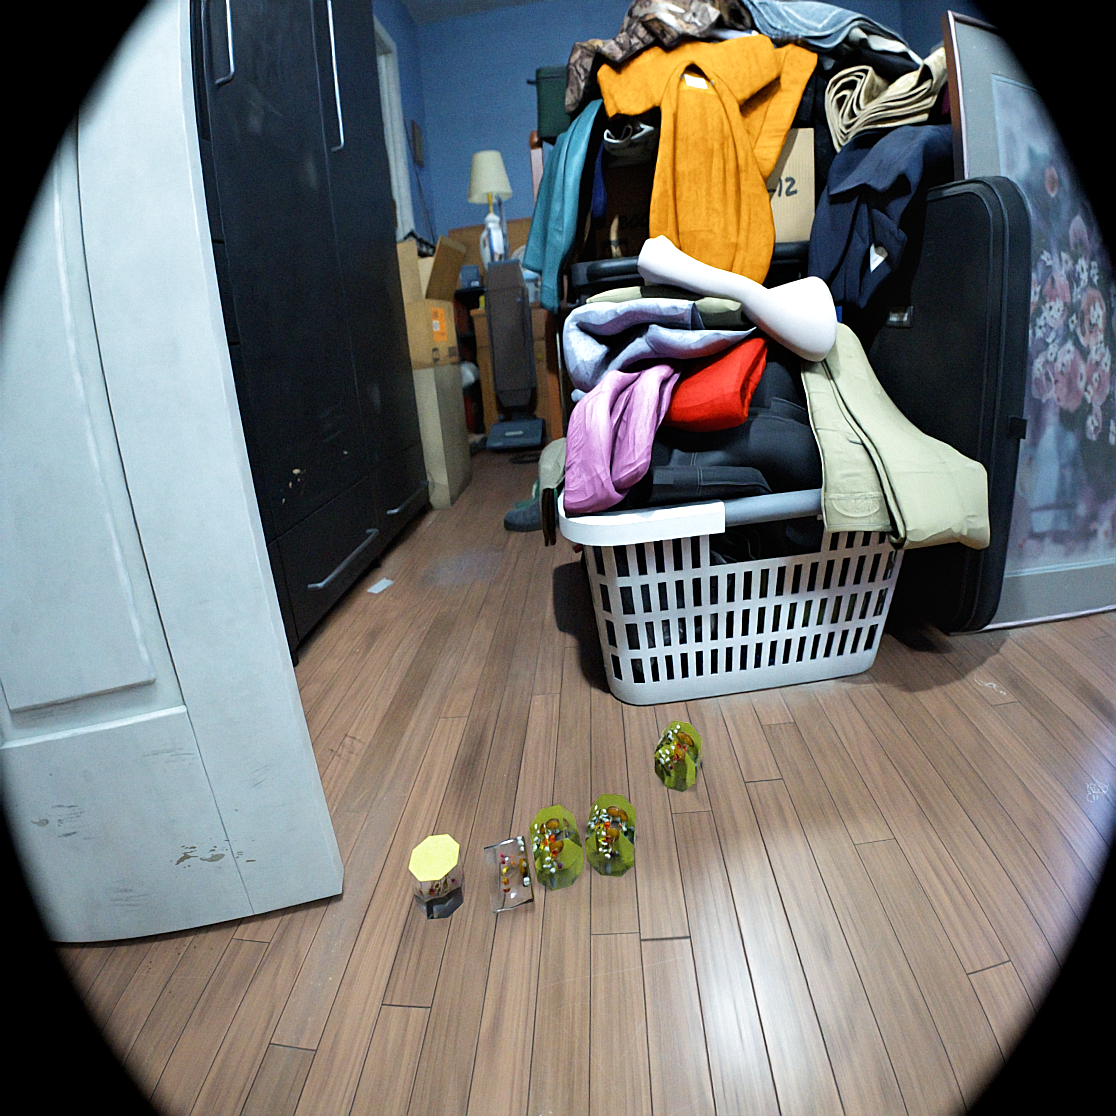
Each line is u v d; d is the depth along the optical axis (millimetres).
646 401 746
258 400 1053
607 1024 494
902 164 792
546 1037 489
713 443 798
